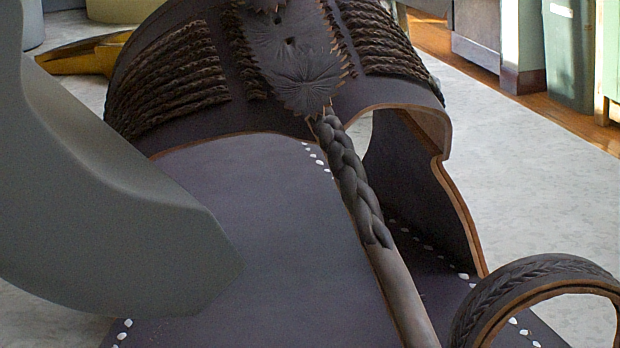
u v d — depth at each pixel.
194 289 0.154
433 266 0.247
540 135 0.358
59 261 0.123
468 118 0.382
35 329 0.244
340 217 0.274
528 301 0.169
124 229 0.129
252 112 0.226
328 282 0.243
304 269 0.250
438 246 0.257
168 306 0.151
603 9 2.818
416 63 0.232
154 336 0.222
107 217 0.125
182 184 0.296
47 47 0.551
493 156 0.341
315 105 0.216
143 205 0.129
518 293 0.170
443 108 0.229
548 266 0.177
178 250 0.143
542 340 0.209
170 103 0.232
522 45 3.271
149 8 0.589
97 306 0.136
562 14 3.063
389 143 0.263
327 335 0.218
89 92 0.453
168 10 0.245
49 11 0.654
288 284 0.243
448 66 0.456
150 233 0.134
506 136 0.360
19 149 0.108
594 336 0.223
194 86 0.231
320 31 0.228
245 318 0.228
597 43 2.905
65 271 0.125
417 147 0.243
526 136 0.358
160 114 0.234
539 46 3.292
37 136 0.109
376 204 0.206
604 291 0.169
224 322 0.227
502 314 0.169
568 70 3.109
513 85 3.322
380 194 0.281
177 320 0.228
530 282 0.171
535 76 3.310
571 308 0.237
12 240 0.114
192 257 0.148
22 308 0.255
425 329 0.190
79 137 0.139
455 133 0.366
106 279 0.133
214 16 0.238
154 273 0.142
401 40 0.236
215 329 0.224
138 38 0.248
